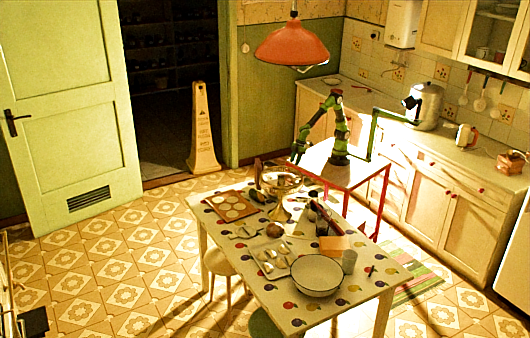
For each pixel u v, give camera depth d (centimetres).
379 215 340.7
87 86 336.1
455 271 331.8
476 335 280.2
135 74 649.4
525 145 315.0
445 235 327.2
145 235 361.9
